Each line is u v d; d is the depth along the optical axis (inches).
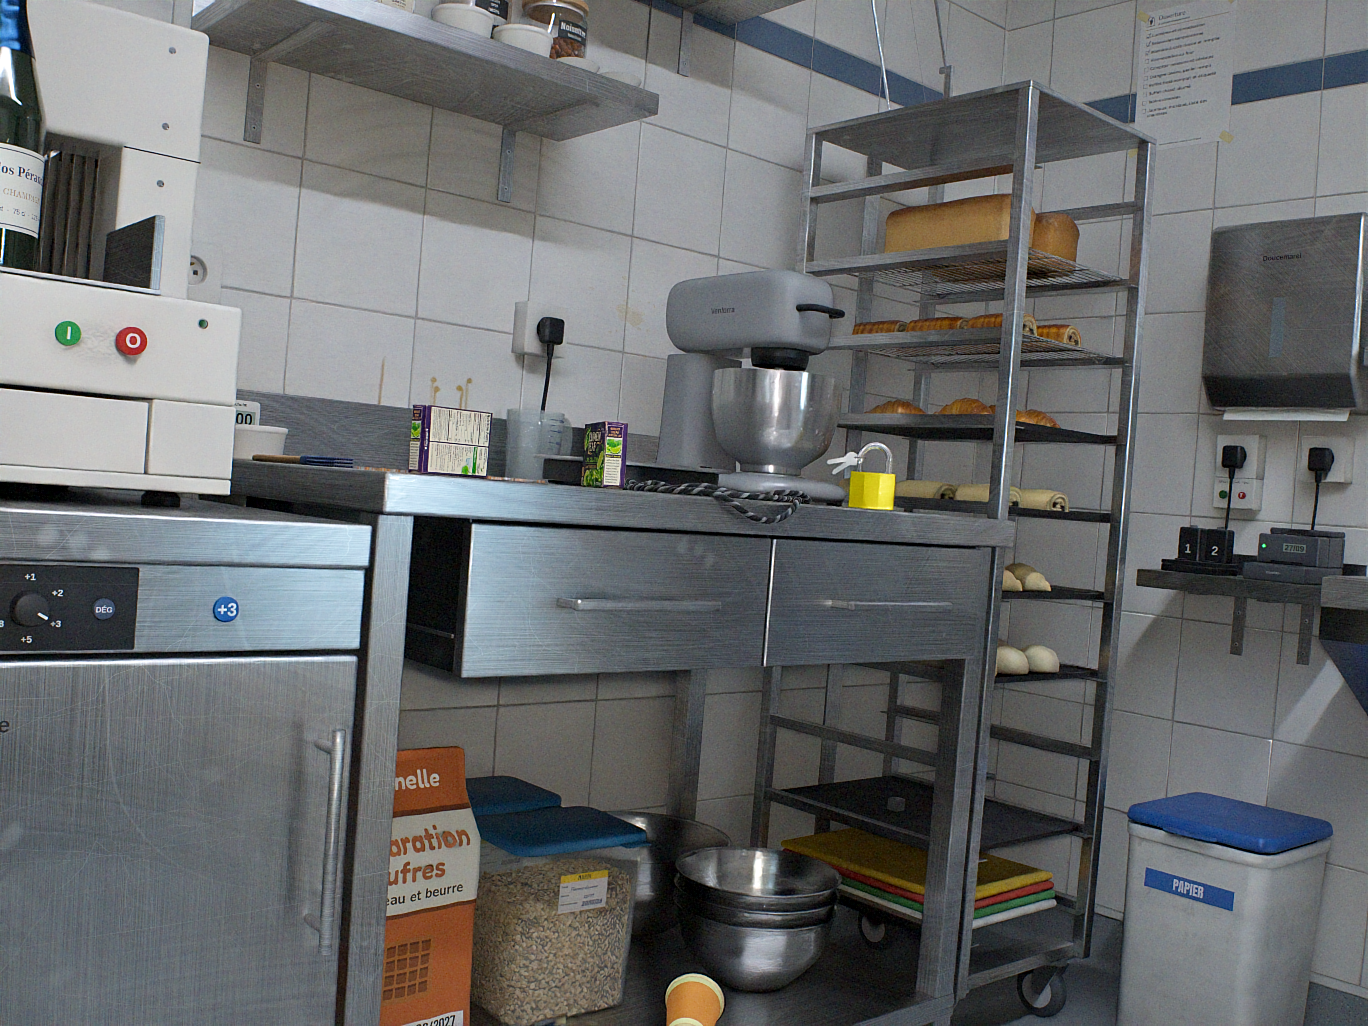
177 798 42.14
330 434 74.17
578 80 72.23
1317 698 90.81
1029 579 90.09
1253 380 90.66
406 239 77.17
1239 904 81.52
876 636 66.34
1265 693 93.74
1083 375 106.85
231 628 43.18
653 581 56.47
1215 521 97.43
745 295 77.11
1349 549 89.65
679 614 57.56
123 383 45.48
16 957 39.06
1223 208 98.12
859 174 102.57
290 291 72.67
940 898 73.04
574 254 85.20
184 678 42.08
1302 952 85.22
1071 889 105.14
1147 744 100.73
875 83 103.17
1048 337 87.95
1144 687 101.21
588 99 74.02
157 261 46.17
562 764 87.09
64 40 49.10
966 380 113.01
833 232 101.01
